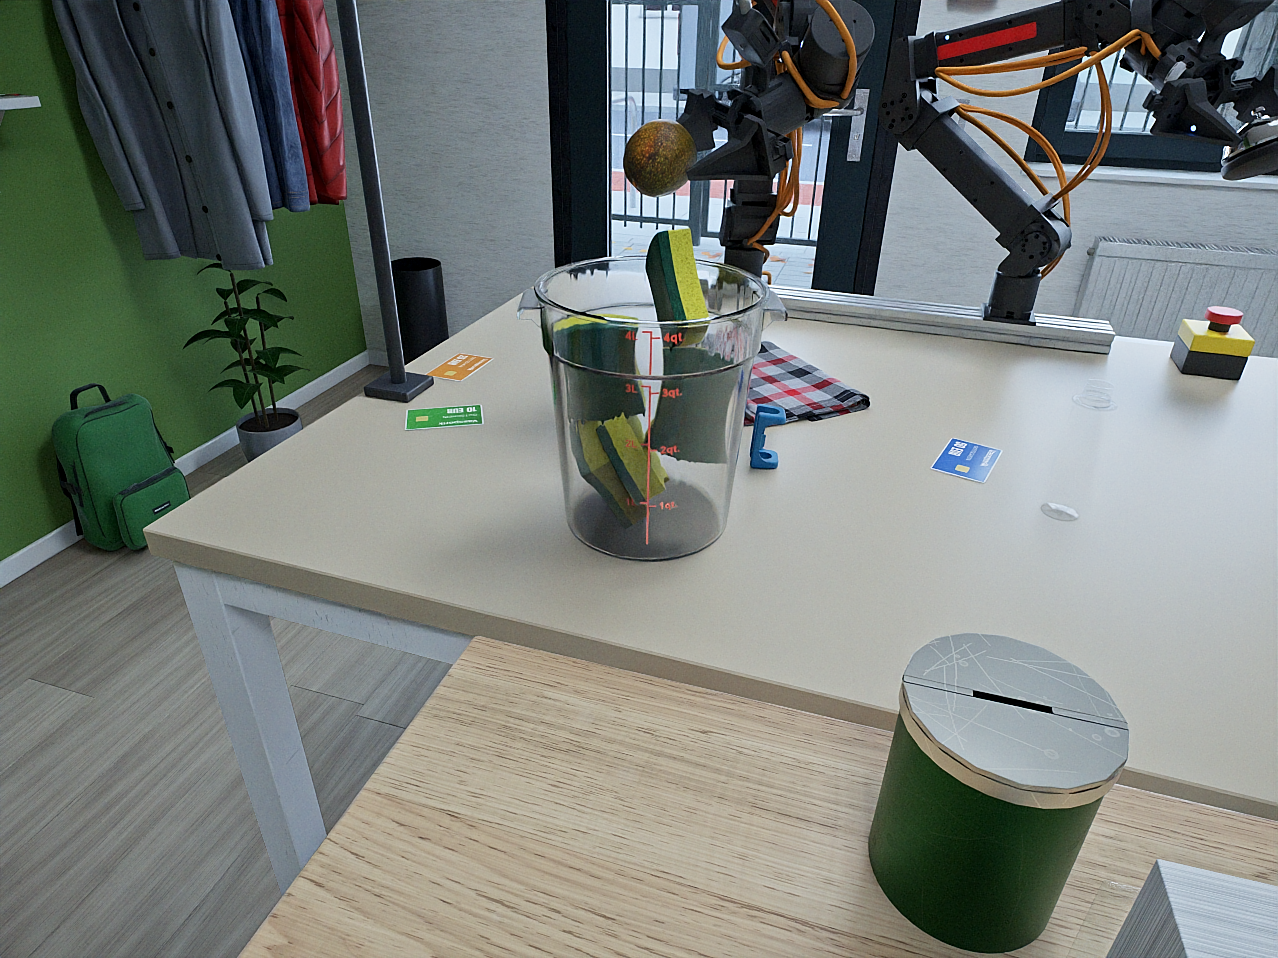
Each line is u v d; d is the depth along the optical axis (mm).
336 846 393
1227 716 531
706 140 882
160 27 1840
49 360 2072
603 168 2715
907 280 2594
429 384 980
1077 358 1104
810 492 777
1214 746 508
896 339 1160
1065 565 677
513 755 443
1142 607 629
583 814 411
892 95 1108
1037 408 956
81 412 2036
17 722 1652
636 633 594
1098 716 329
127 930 1281
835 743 454
